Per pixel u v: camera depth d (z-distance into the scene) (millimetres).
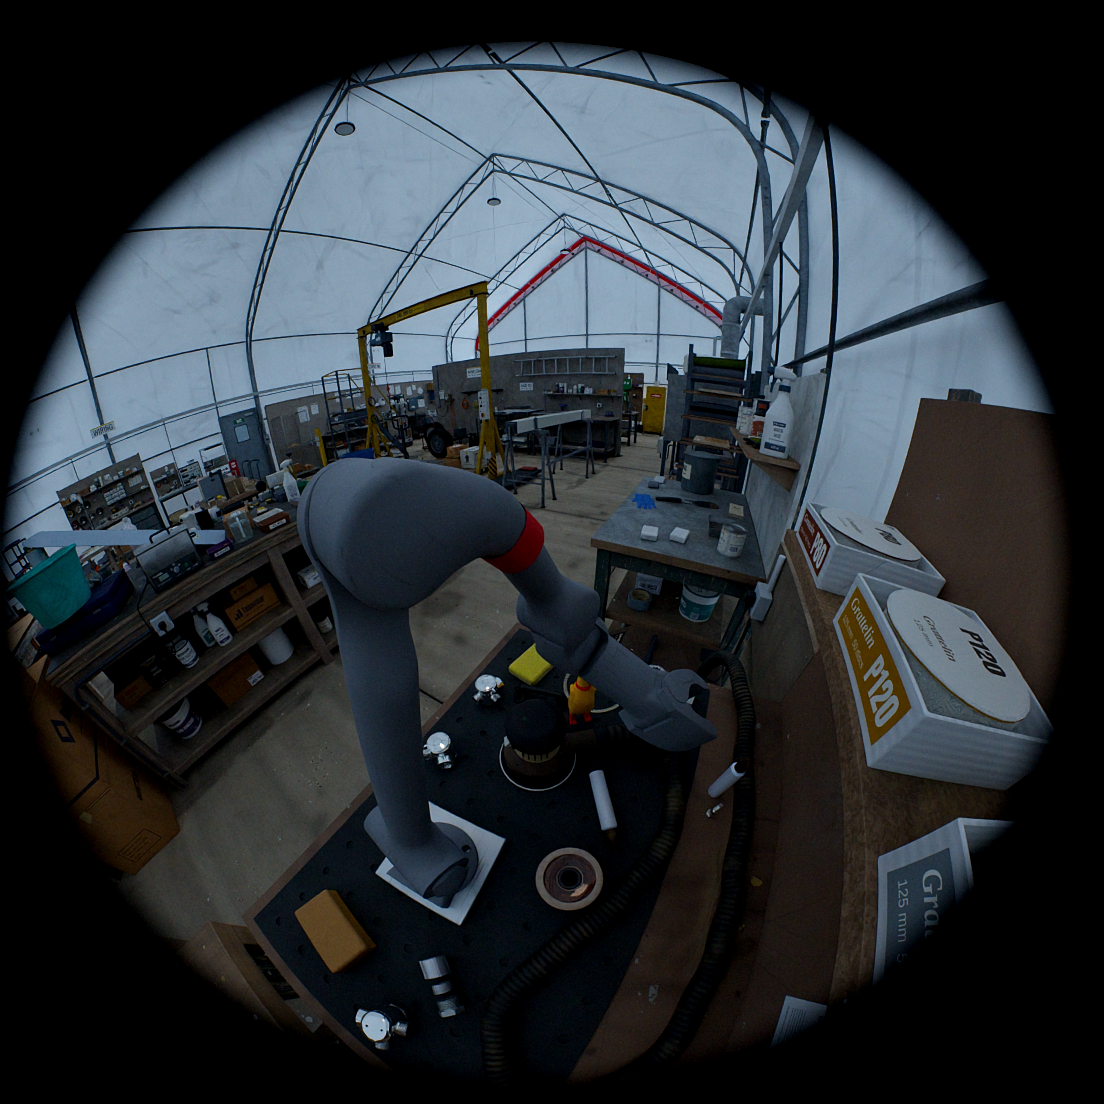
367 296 6220
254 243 2730
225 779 948
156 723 964
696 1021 108
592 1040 115
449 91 1340
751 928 201
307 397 6496
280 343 5442
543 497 3750
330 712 1409
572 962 203
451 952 209
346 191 2880
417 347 9368
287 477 1582
